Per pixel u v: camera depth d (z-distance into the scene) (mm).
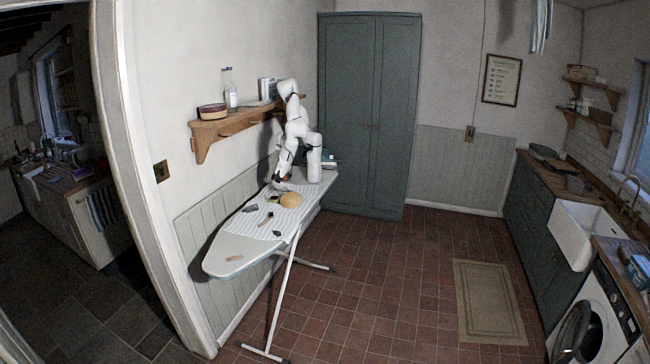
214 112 1152
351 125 2713
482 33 2377
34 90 2203
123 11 696
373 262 2450
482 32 2372
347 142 2801
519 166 2659
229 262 1117
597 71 1778
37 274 1839
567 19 1951
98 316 1632
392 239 2766
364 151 2776
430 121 2956
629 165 1487
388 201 2930
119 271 2132
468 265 2355
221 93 1367
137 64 846
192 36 1076
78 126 2049
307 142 1747
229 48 1344
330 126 2786
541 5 934
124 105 827
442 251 2572
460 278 2208
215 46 1238
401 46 2250
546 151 2298
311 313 1923
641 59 1127
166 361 1437
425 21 2519
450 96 2769
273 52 1778
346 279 2259
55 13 1680
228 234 1301
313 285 2188
